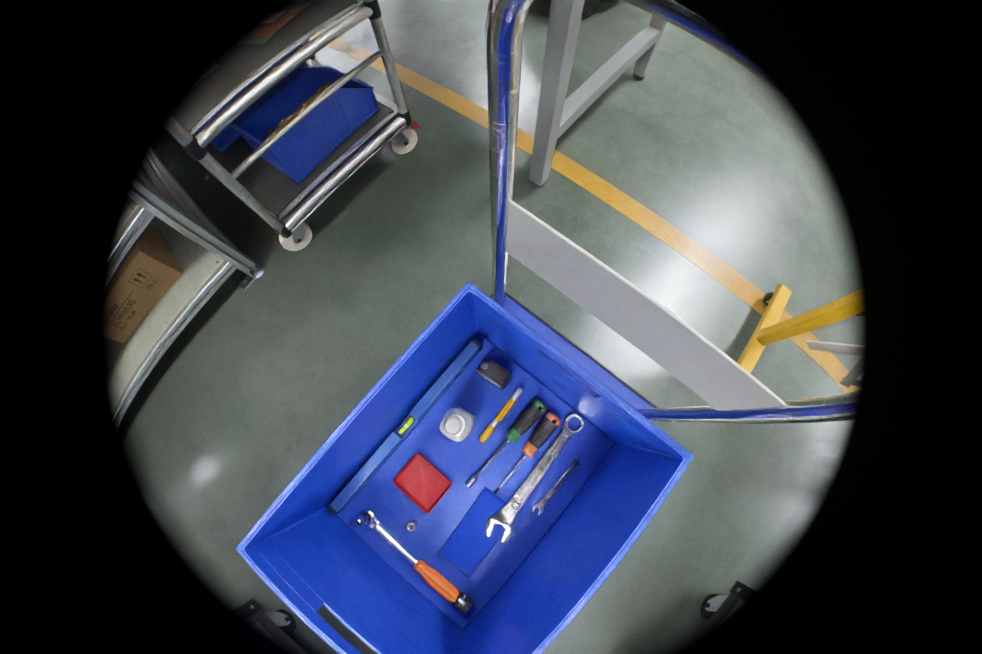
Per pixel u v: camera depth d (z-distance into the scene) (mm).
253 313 969
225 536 807
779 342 887
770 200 1006
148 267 755
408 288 969
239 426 885
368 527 651
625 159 1057
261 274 996
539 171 959
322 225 1035
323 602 429
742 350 886
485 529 642
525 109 1125
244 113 790
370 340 934
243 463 858
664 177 1036
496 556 630
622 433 563
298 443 869
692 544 767
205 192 1101
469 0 1322
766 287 930
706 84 1148
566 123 848
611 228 994
